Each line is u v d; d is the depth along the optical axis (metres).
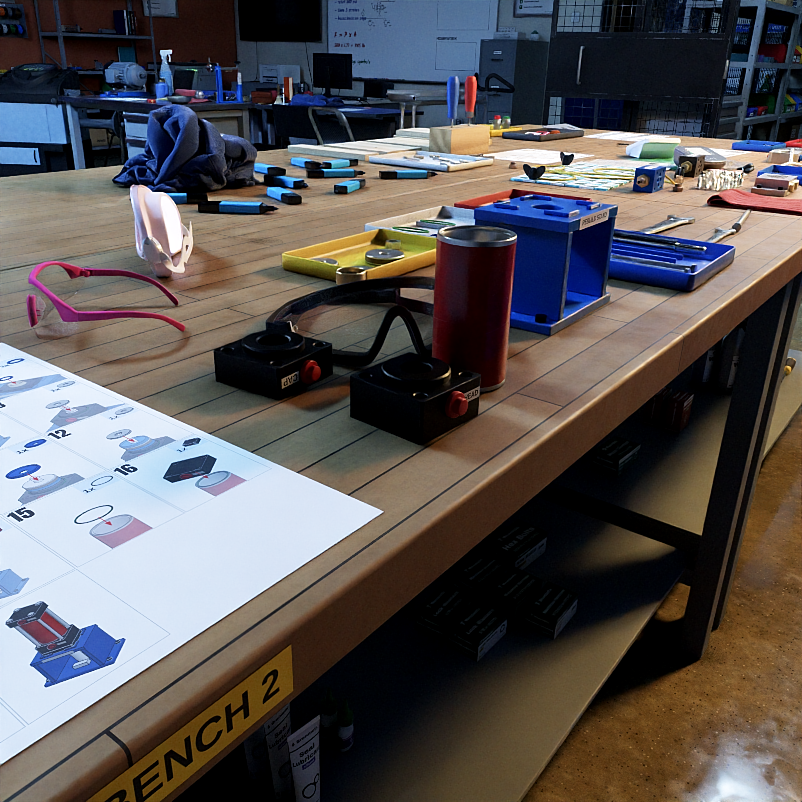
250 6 10.057
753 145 2.346
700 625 1.588
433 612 1.346
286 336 0.618
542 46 7.799
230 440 0.519
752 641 1.670
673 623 1.717
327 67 7.667
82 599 0.364
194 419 0.547
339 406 0.573
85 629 0.346
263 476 0.474
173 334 0.711
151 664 0.327
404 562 0.418
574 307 0.783
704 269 0.900
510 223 0.733
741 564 1.926
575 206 0.776
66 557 0.394
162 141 1.421
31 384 0.596
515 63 7.481
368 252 0.965
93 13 8.859
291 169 1.751
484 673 1.273
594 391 0.610
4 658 0.328
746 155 2.244
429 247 1.032
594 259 0.809
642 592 1.477
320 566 0.393
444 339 0.592
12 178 1.538
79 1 8.697
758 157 2.202
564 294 0.732
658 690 1.533
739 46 5.594
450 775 1.090
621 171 1.818
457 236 0.602
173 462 0.488
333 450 0.509
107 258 0.964
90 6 8.811
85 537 0.411
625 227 1.221
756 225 1.261
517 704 1.213
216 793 1.055
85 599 0.364
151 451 0.501
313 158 1.946
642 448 2.030
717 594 1.566
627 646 1.340
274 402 0.577
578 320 0.777
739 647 1.651
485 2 8.192
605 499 1.789
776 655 1.631
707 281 0.928
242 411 0.561
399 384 0.528
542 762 1.114
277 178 1.526
